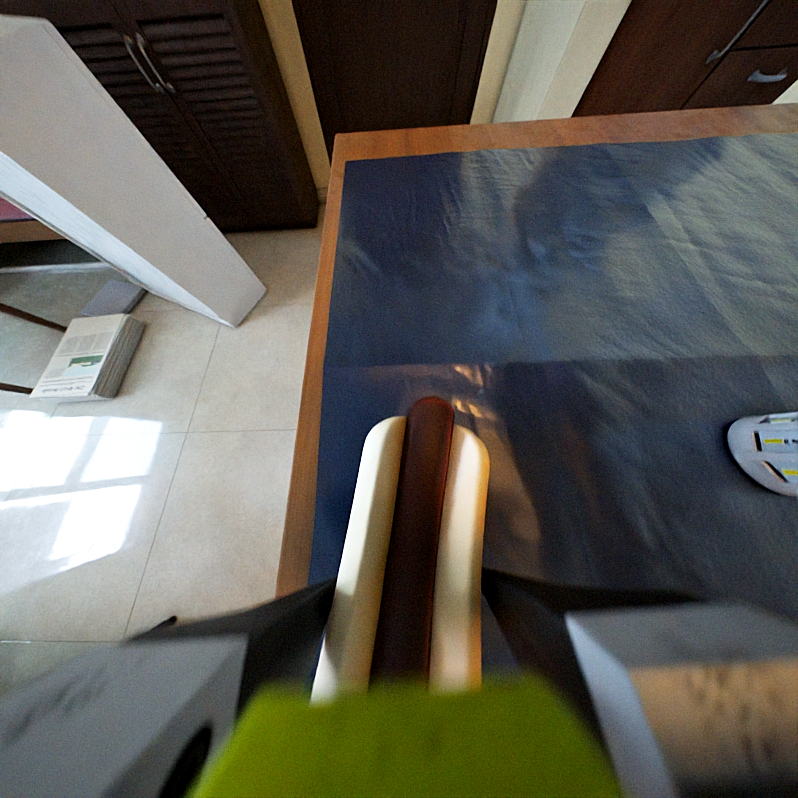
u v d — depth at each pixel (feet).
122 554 2.471
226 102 2.702
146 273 2.945
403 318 0.484
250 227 4.312
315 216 4.350
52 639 2.227
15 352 3.564
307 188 3.897
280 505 2.581
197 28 2.221
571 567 0.312
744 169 0.613
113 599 2.325
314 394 0.431
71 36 2.252
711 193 0.589
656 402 0.393
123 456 2.871
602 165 0.653
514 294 0.494
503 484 0.355
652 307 0.466
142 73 2.482
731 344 0.423
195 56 2.381
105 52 2.341
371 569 0.224
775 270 0.487
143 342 3.522
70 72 1.540
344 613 0.205
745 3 1.884
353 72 3.059
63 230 2.754
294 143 3.407
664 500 0.338
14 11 2.108
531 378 0.418
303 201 3.777
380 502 0.235
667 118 0.738
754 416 0.359
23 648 2.211
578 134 0.726
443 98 3.304
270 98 2.735
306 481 0.374
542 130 0.744
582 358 0.420
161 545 2.486
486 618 0.298
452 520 0.234
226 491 2.662
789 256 0.500
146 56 2.305
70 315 3.800
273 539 2.459
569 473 0.358
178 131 2.926
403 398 0.417
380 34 2.781
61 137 1.603
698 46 2.087
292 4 2.579
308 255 4.077
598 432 0.375
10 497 2.747
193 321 3.632
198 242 2.625
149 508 2.631
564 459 0.366
